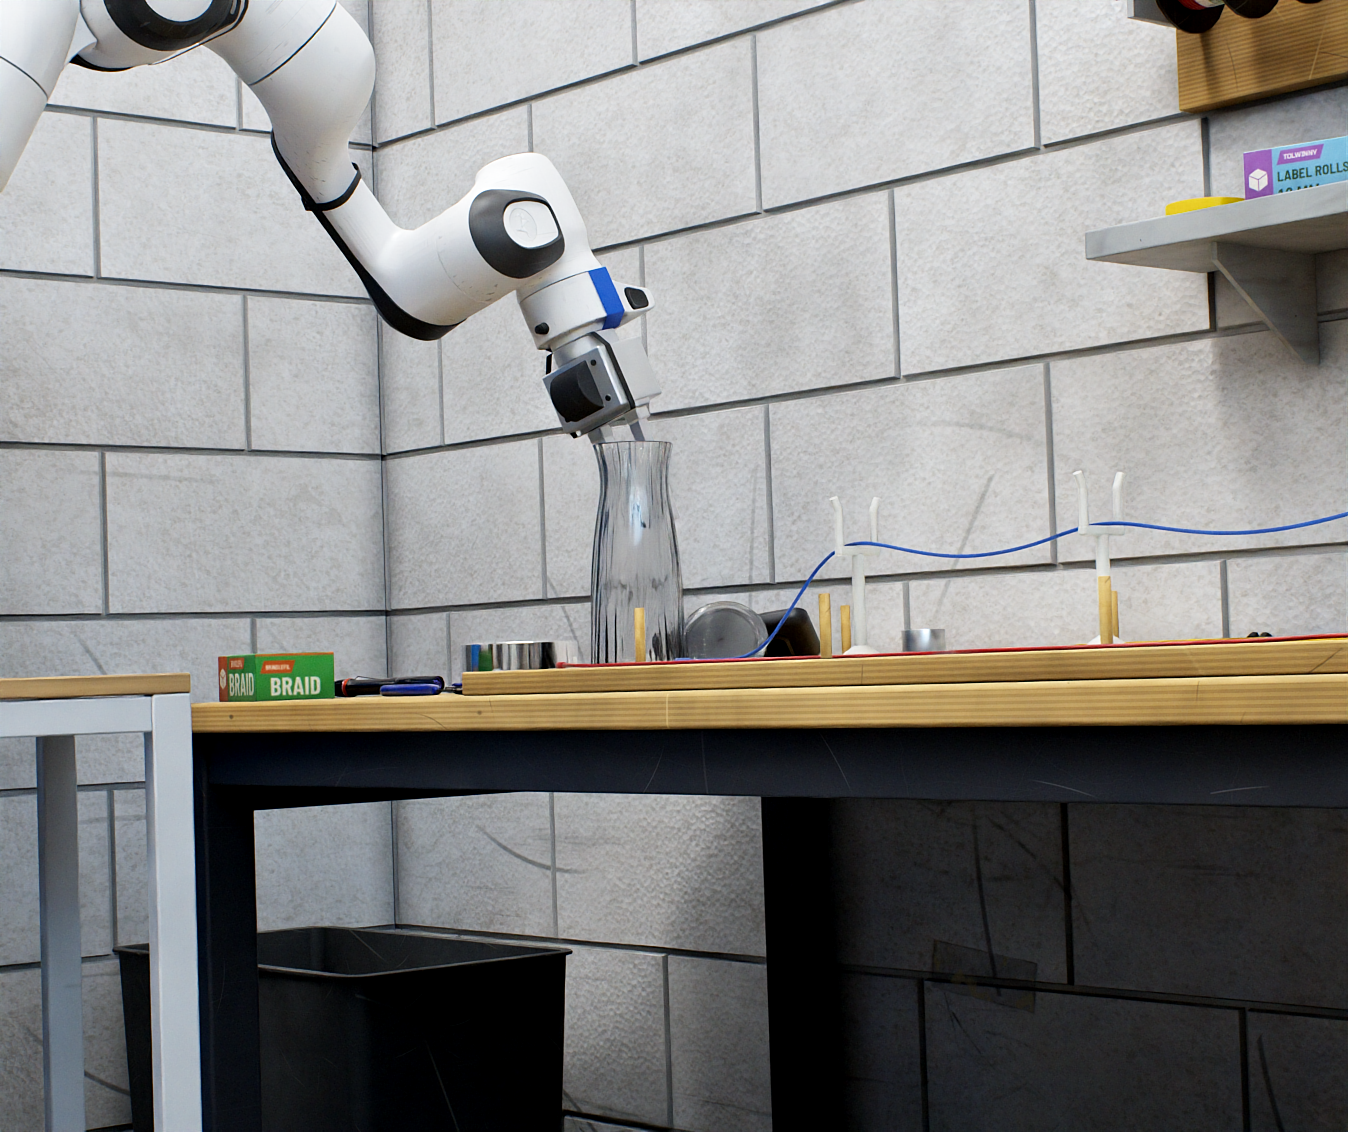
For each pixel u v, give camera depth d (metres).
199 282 3.198
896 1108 2.655
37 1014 3.008
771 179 2.800
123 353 3.125
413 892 3.309
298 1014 2.698
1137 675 1.488
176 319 3.174
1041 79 2.508
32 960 3.008
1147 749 1.457
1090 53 2.461
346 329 3.333
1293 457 2.285
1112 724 1.439
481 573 3.199
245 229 3.244
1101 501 2.451
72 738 2.362
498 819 3.172
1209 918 2.354
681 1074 2.911
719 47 2.864
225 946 2.237
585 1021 3.042
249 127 3.256
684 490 2.908
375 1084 2.633
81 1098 2.349
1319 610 2.264
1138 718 1.424
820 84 2.742
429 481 3.283
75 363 3.084
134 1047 2.966
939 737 1.579
